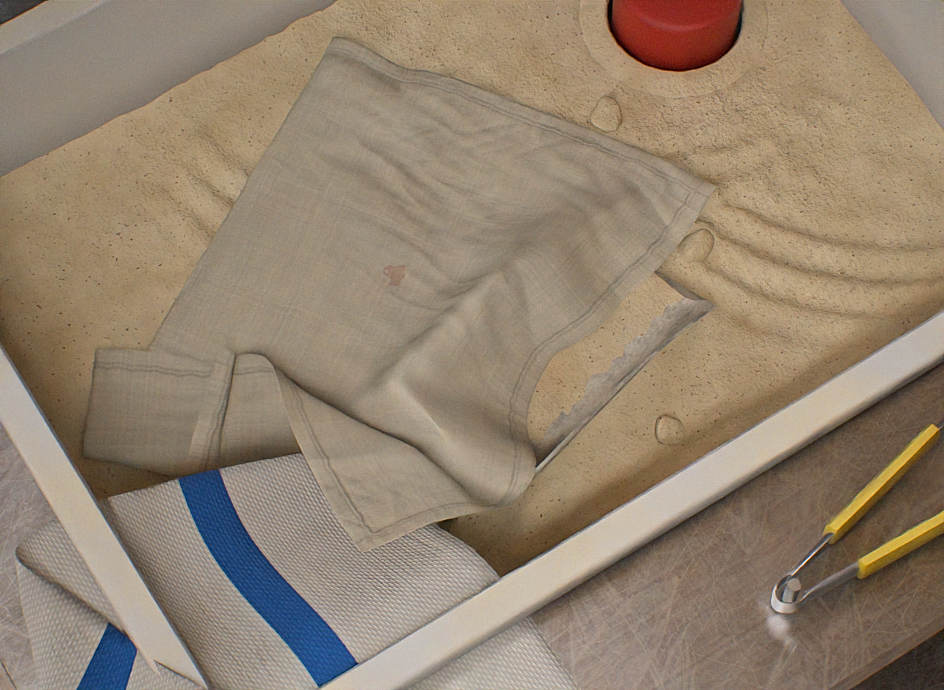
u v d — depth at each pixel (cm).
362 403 131.5
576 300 134.2
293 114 140.4
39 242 137.5
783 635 117.1
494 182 139.7
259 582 120.0
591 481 132.0
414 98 141.2
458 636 115.5
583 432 133.2
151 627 115.7
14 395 121.0
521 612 116.2
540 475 132.5
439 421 127.5
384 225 137.2
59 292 136.3
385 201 138.1
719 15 140.1
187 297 136.2
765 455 119.4
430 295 136.0
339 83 141.0
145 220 139.2
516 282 132.1
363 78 141.6
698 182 139.1
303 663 116.6
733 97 142.8
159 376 134.2
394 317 135.9
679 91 142.8
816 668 116.4
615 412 133.7
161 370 134.3
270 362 132.2
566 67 143.6
